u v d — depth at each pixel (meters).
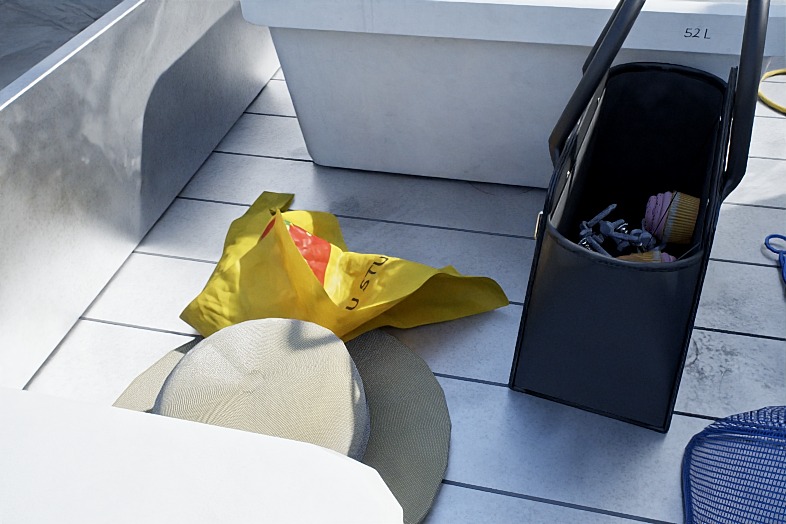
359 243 0.899
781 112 1.097
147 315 0.816
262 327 0.655
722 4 0.731
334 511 0.228
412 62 0.869
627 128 0.820
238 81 1.128
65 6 3.983
